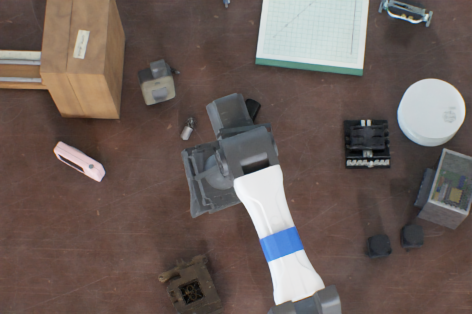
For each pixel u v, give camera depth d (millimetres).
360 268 1731
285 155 1798
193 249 1743
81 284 1724
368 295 1716
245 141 1299
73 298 1716
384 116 1822
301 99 1833
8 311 1709
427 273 1728
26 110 1827
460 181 1759
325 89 1839
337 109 1826
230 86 1841
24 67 1830
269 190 1282
